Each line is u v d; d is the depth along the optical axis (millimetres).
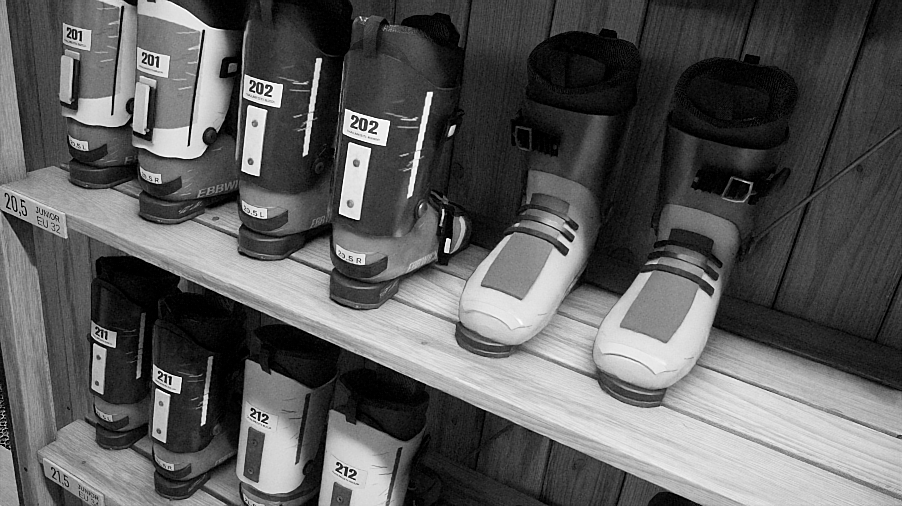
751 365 804
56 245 1695
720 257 779
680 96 724
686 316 739
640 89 957
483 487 1216
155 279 1111
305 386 980
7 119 971
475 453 1244
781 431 704
